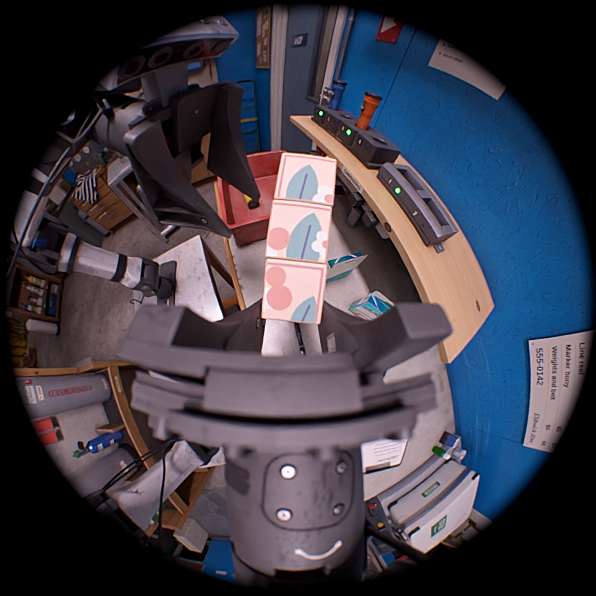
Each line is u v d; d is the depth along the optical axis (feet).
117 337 3.607
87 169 1.829
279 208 0.353
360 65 0.632
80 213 2.495
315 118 1.086
